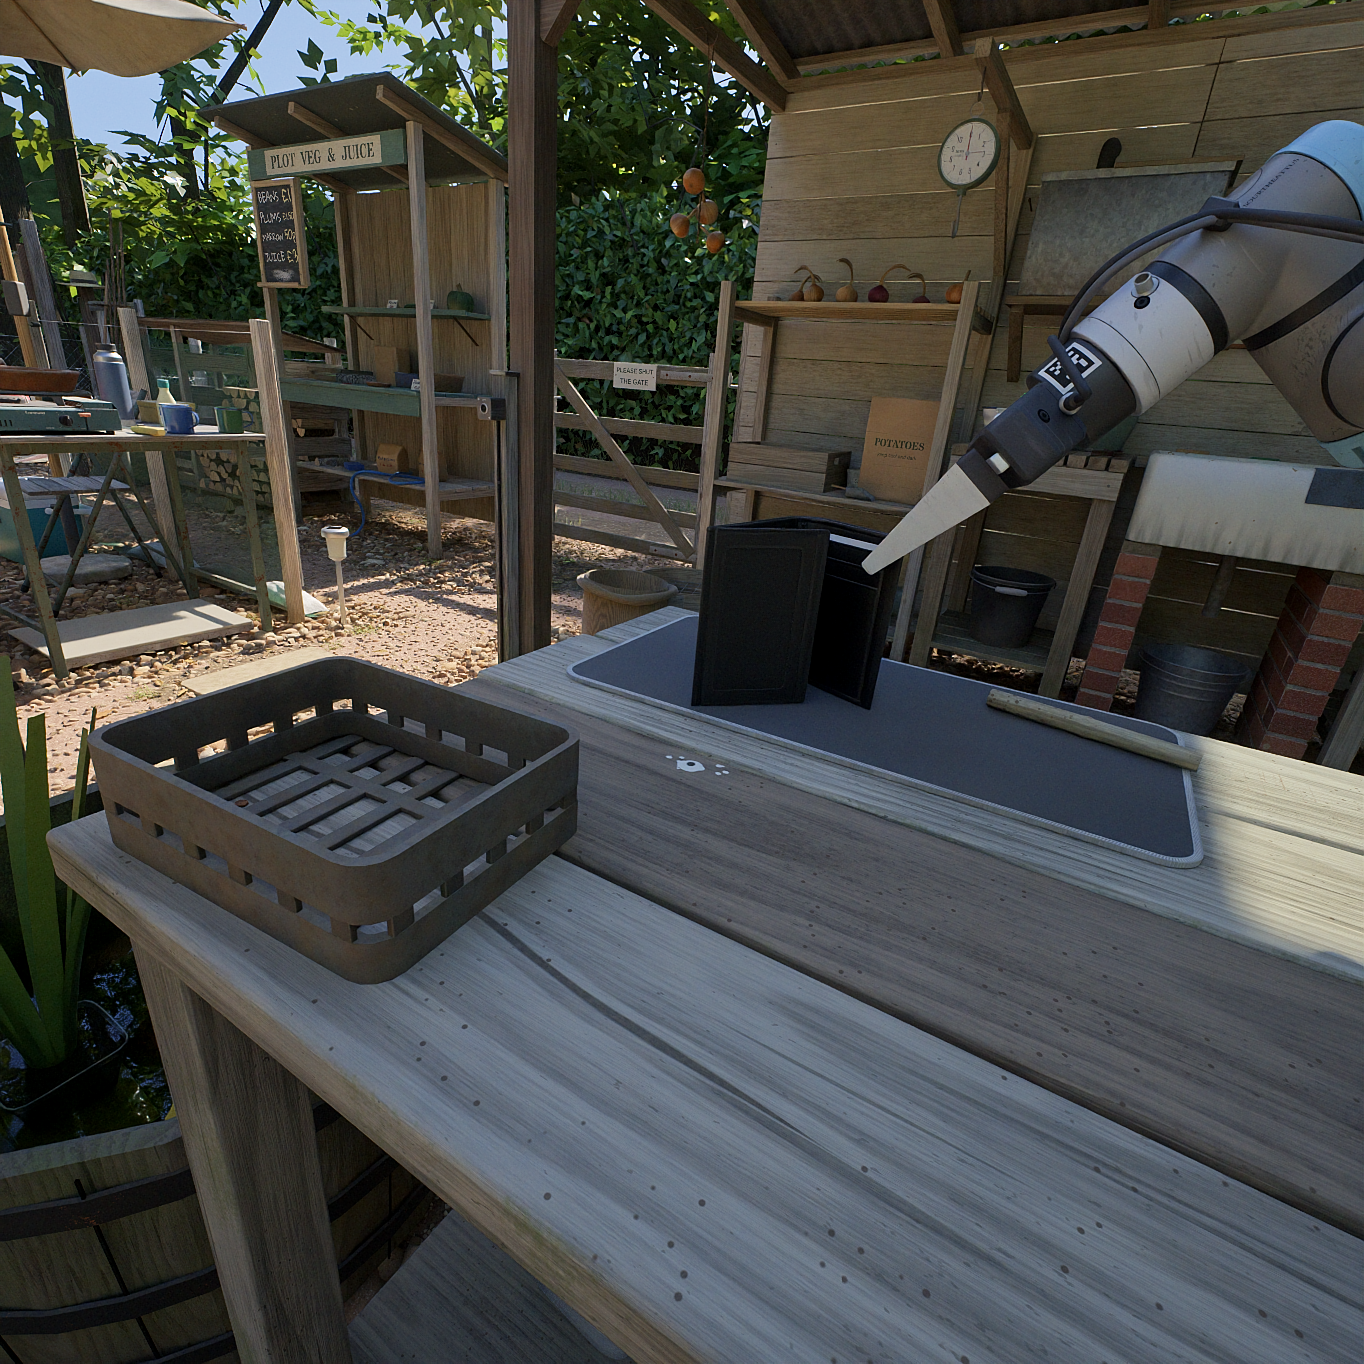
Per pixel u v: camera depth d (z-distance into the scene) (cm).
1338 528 191.4
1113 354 39.0
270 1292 41.8
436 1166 20.8
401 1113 21.3
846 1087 23.1
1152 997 27.8
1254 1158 21.9
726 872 33.0
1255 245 36.3
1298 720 208.3
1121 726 51.5
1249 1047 25.9
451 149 356.4
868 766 42.9
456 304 385.9
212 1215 40.7
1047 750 46.8
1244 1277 18.8
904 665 60.2
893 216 276.6
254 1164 38.4
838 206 285.5
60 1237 57.4
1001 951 29.5
